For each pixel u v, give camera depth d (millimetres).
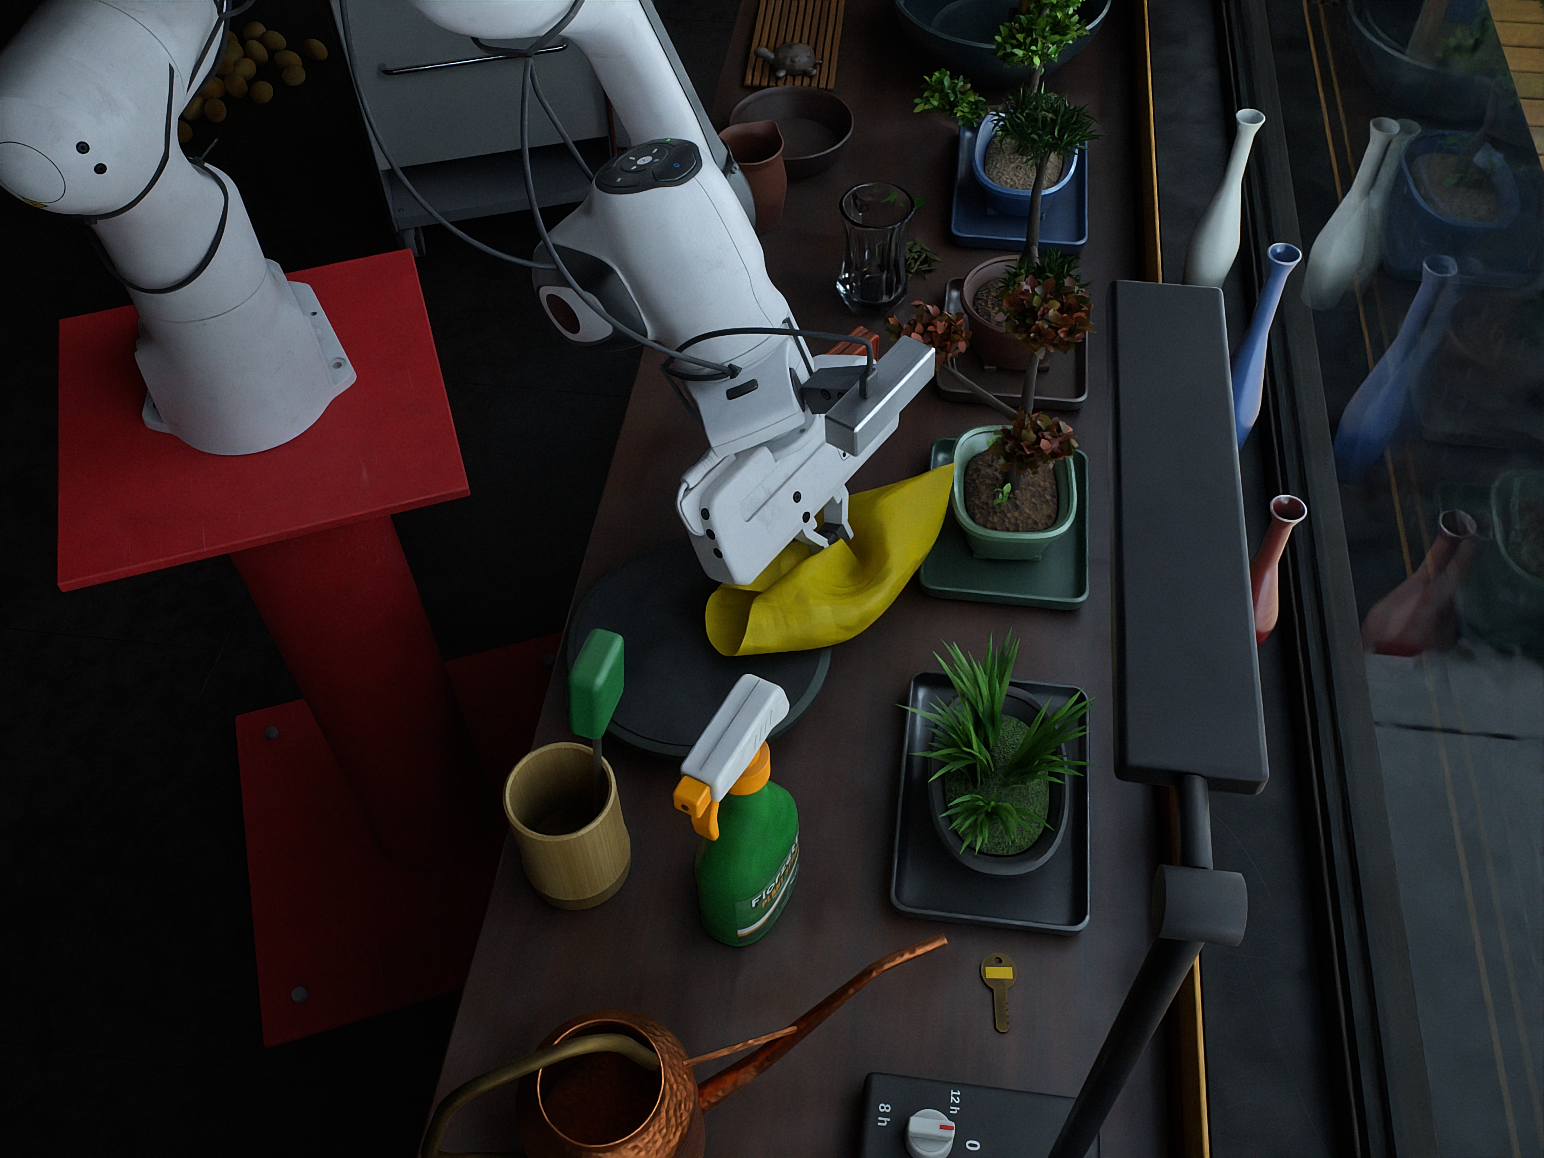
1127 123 1454
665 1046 765
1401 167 1313
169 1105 1668
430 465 1209
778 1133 830
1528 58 3007
